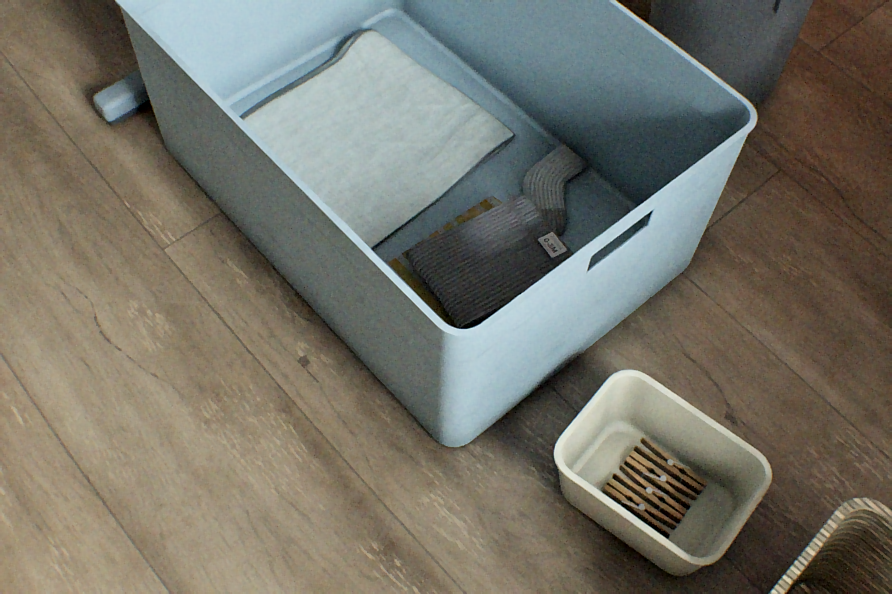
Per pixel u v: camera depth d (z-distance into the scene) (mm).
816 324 1053
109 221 1084
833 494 951
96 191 1105
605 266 881
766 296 1069
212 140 970
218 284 1048
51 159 1127
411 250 1000
